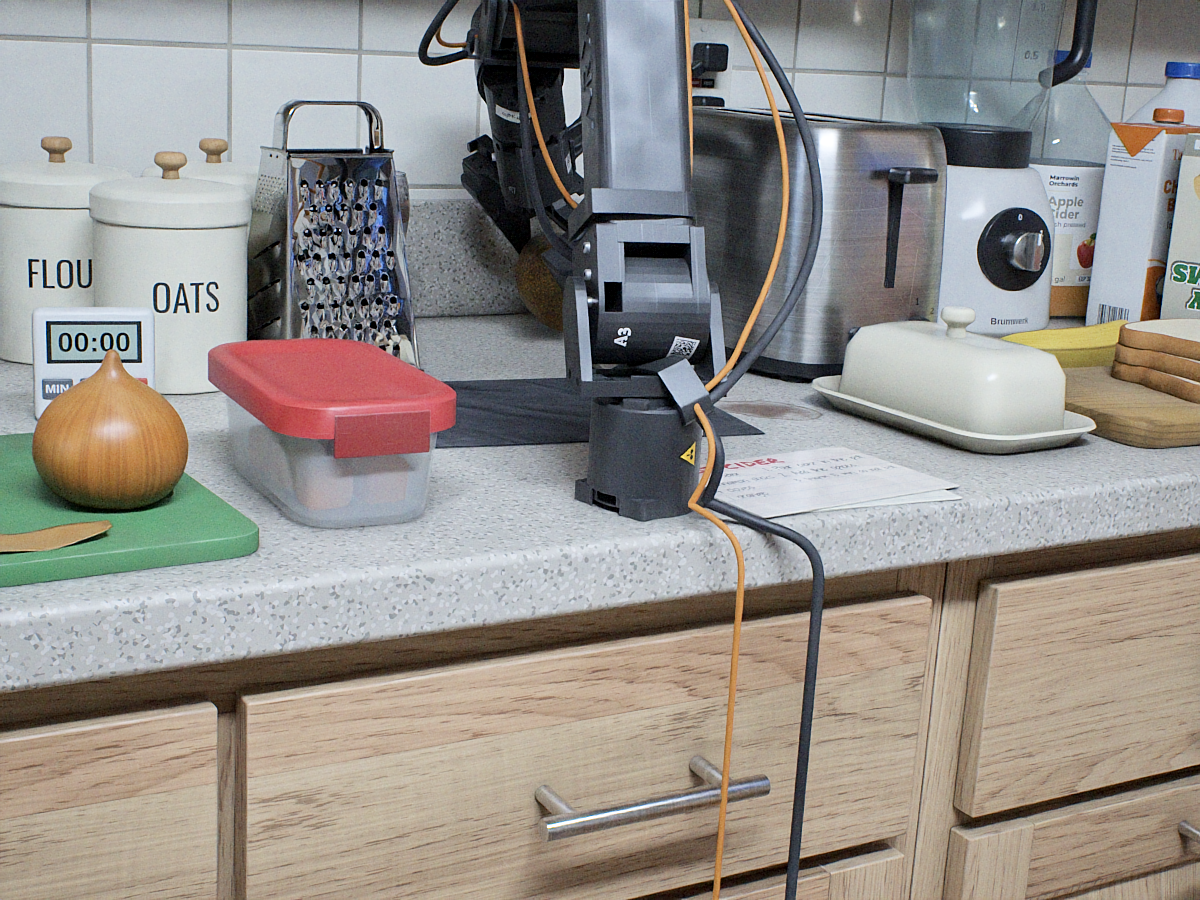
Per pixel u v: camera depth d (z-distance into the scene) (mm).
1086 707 1093
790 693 965
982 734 1052
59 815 767
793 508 932
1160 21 1824
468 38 1232
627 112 915
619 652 899
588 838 919
